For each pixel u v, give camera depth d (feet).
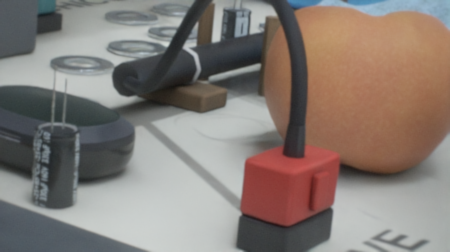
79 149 1.641
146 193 1.730
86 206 1.658
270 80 1.869
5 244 0.985
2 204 1.072
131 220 1.623
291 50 1.532
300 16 1.854
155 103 2.190
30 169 1.737
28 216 1.050
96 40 2.635
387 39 1.790
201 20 2.345
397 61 1.780
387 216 1.725
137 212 1.654
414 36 1.799
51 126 1.623
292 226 1.525
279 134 2.071
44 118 1.741
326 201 1.579
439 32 1.827
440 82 1.801
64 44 2.572
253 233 1.539
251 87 2.361
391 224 1.695
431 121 1.813
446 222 1.721
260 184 1.520
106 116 1.780
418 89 1.785
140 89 1.985
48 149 1.613
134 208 1.668
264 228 1.528
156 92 2.194
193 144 1.973
